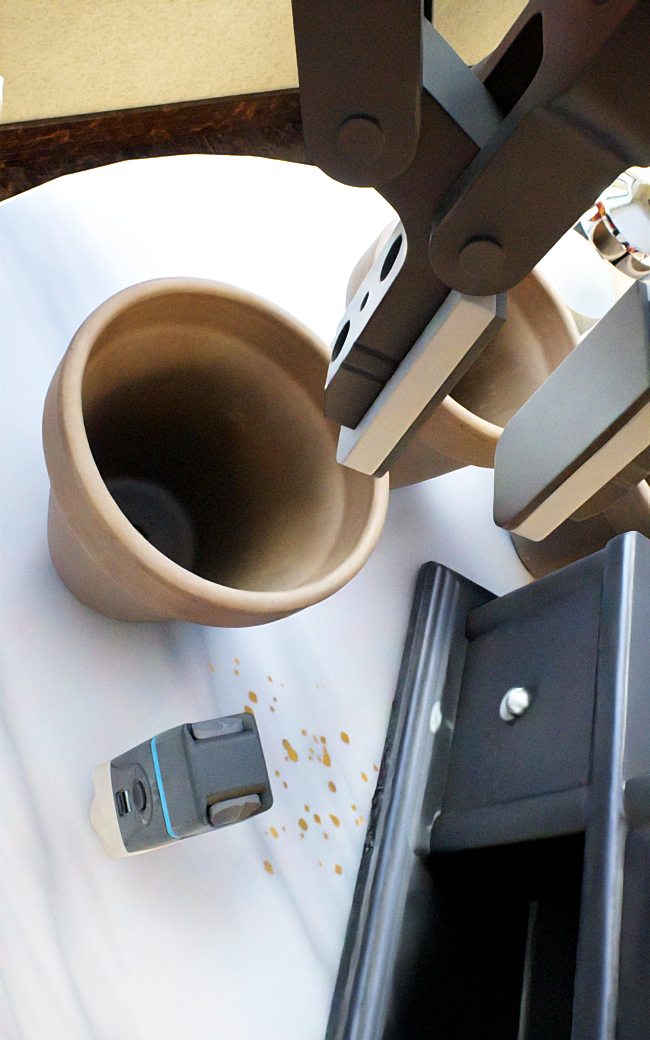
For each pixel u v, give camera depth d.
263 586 0.304
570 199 0.097
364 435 0.130
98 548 0.261
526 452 0.144
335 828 0.362
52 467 0.265
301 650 0.385
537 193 0.097
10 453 0.351
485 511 0.478
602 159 0.093
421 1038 0.325
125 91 1.320
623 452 0.126
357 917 0.343
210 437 0.353
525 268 0.104
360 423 0.133
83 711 0.327
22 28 1.092
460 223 0.101
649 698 0.311
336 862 0.356
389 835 0.356
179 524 0.370
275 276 0.463
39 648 0.328
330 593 0.282
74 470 0.253
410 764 0.371
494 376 0.430
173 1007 0.305
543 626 0.366
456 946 0.347
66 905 0.300
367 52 0.088
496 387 0.429
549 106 0.087
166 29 1.249
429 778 0.369
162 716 0.342
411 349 0.122
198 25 1.282
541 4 0.100
